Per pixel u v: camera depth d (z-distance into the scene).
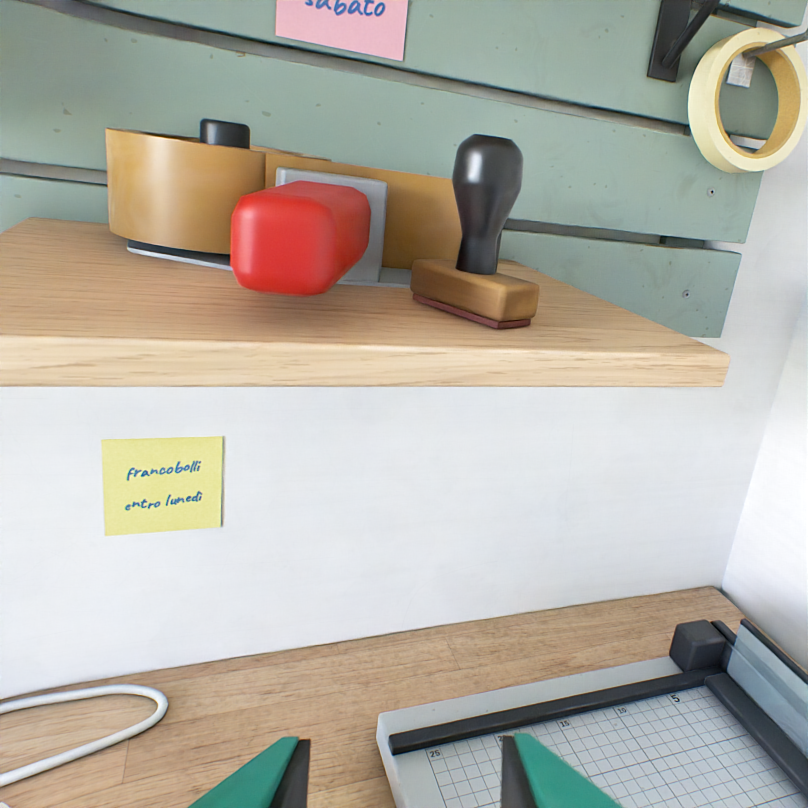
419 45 0.430
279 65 0.404
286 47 0.414
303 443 0.521
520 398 0.583
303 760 0.104
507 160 0.272
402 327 0.263
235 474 0.509
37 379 0.197
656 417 0.650
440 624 0.634
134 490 0.483
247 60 0.397
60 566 0.483
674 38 0.489
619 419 0.633
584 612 0.680
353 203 0.272
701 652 0.563
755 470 0.726
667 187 0.534
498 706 0.509
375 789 0.463
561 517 0.647
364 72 0.448
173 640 0.536
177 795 0.441
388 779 0.460
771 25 0.552
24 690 0.504
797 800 0.468
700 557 0.743
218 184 0.309
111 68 0.374
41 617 0.490
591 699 0.518
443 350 0.244
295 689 0.536
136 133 0.310
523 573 0.653
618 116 0.528
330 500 0.546
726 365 0.299
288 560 0.550
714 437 0.688
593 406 0.616
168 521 0.500
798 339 0.675
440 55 0.436
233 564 0.533
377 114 0.434
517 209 0.492
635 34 0.481
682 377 0.292
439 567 0.611
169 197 0.308
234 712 0.507
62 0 0.380
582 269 0.530
